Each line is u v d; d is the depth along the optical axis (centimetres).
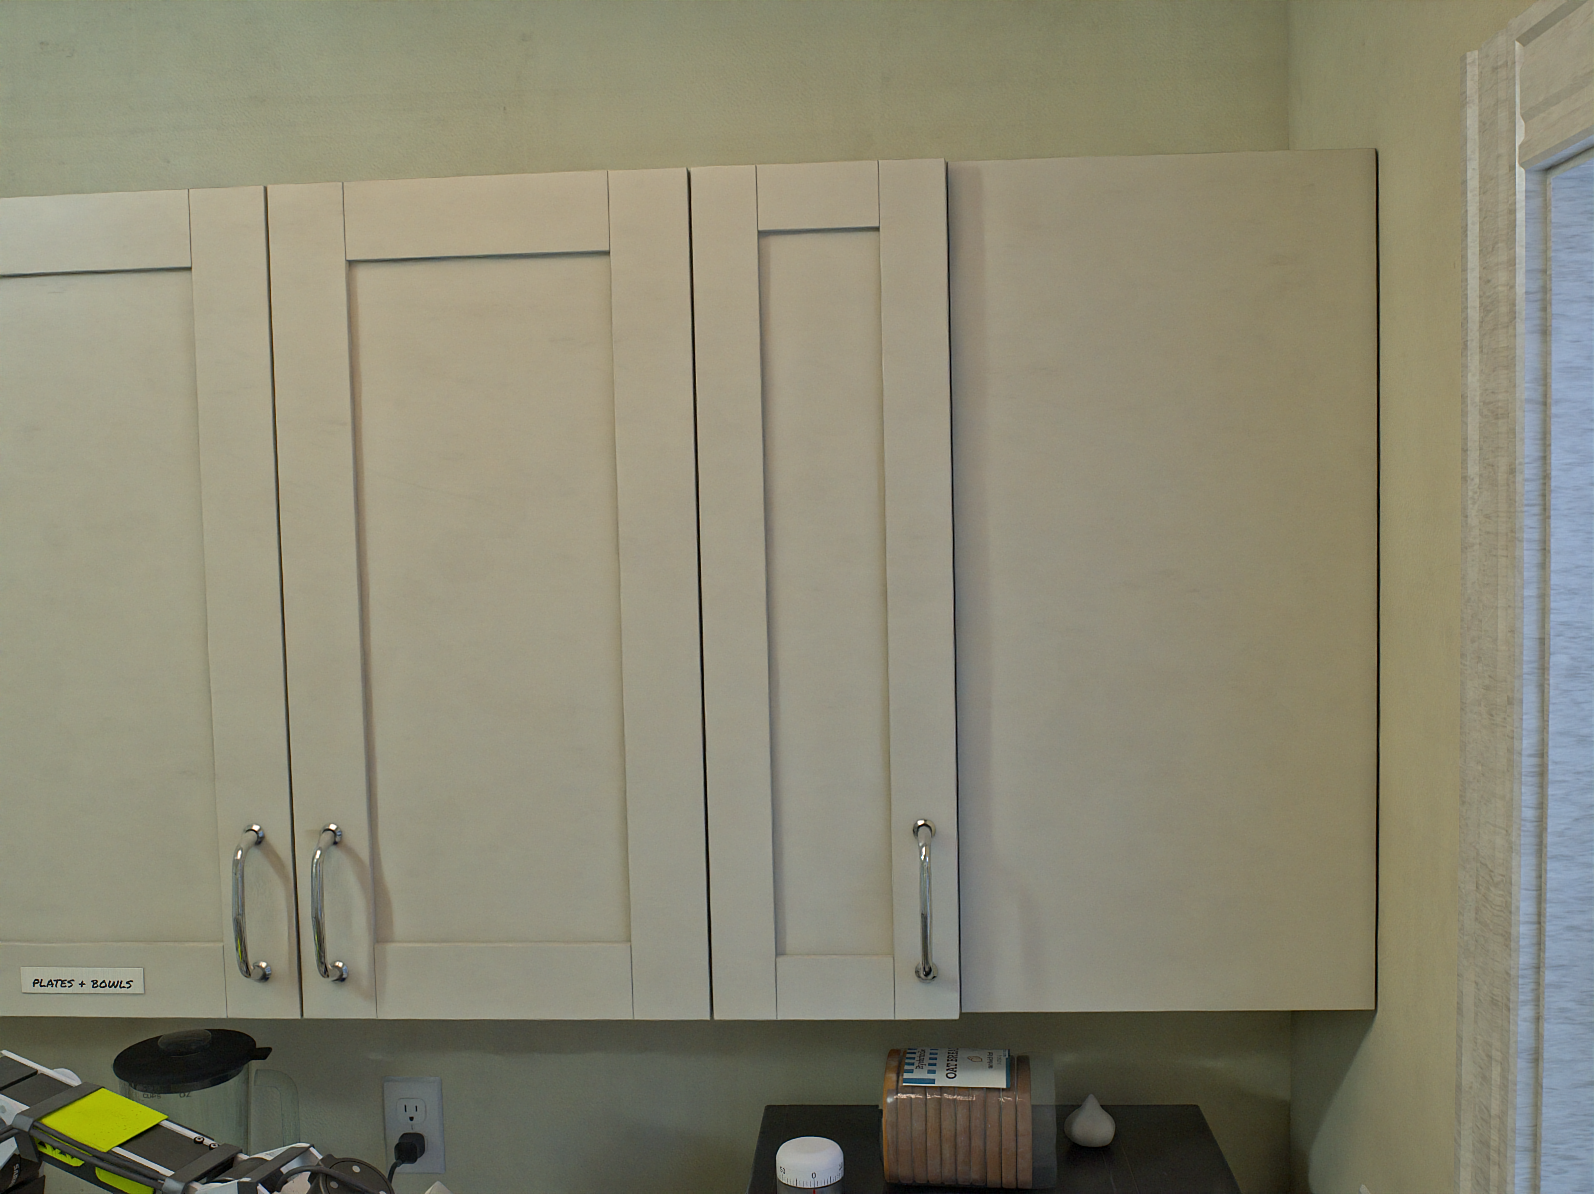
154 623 139.0
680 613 135.1
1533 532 98.9
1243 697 134.8
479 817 138.2
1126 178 132.5
